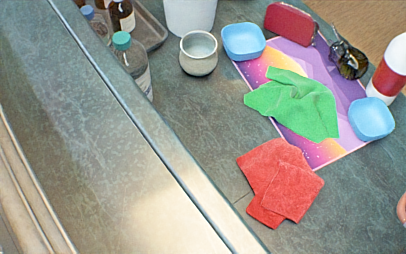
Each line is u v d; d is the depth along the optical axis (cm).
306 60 100.2
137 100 42.3
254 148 87.6
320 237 77.8
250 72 97.7
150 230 35.5
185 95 94.0
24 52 45.5
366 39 214.5
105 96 42.5
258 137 88.9
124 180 37.9
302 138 88.9
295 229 78.7
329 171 85.1
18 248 31.0
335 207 81.0
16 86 43.0
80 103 42.1
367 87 94.6
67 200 36.7
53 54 45.4
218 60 99.4
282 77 94.0
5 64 44.6
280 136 89.2
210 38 93.3
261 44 99.4
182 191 37.5
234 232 35.6
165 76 96.6
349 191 82.8
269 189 79.9
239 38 102.1
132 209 36.5
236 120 91.0
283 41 103.1
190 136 88.7
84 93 42.7
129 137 40.2
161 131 40.6
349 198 82.1
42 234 33.2
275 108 88.7
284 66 98.9
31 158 38.7
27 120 40.9
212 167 85.1
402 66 80.1
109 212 36.2
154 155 39.3
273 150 85.0
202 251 34.7
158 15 106.8
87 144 39.7
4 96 42.3
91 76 43.8
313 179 81.0
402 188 83.2
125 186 37.6
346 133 89.8
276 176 79.9
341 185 83.5
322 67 99.2
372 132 89.5
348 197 82.2
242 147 87.6
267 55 100.5
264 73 97.6
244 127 90.1
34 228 34.3
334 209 80.8
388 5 230.4
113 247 34.6
